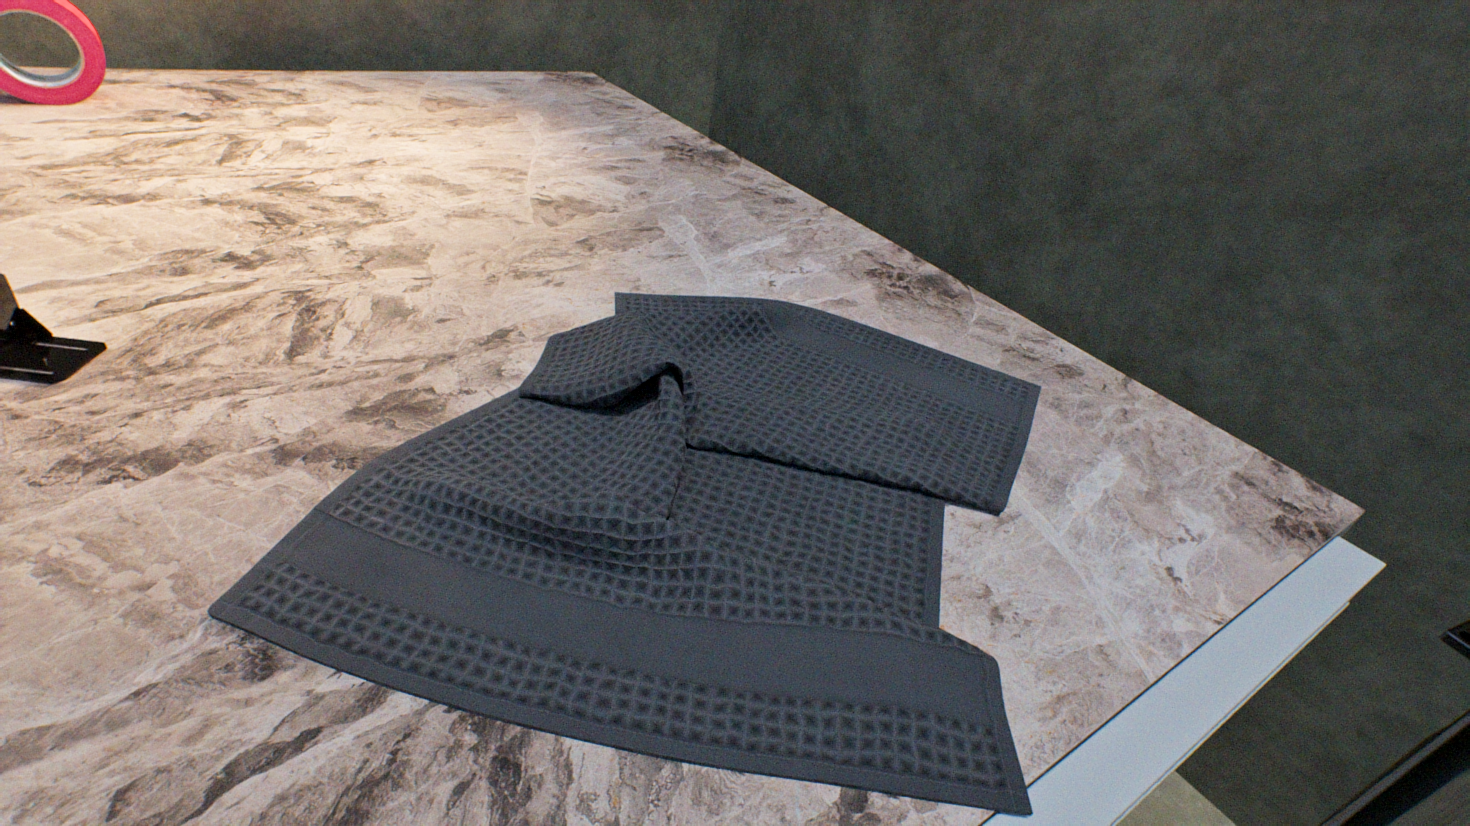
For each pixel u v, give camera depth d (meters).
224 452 0.443
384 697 0.331
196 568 0.373
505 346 0.580
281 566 0.378
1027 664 0.394
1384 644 0.893
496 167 0.904
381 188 0.804
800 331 0.657
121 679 0.322
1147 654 0.411
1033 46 1.071
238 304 0.578
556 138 1.028
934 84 1.221
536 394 0.518
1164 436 0.601
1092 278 1.080
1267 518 0.528
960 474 0.508
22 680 0.316
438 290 0.638
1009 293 1.197
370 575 0.381
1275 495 0.553
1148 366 1.043
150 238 0.645
